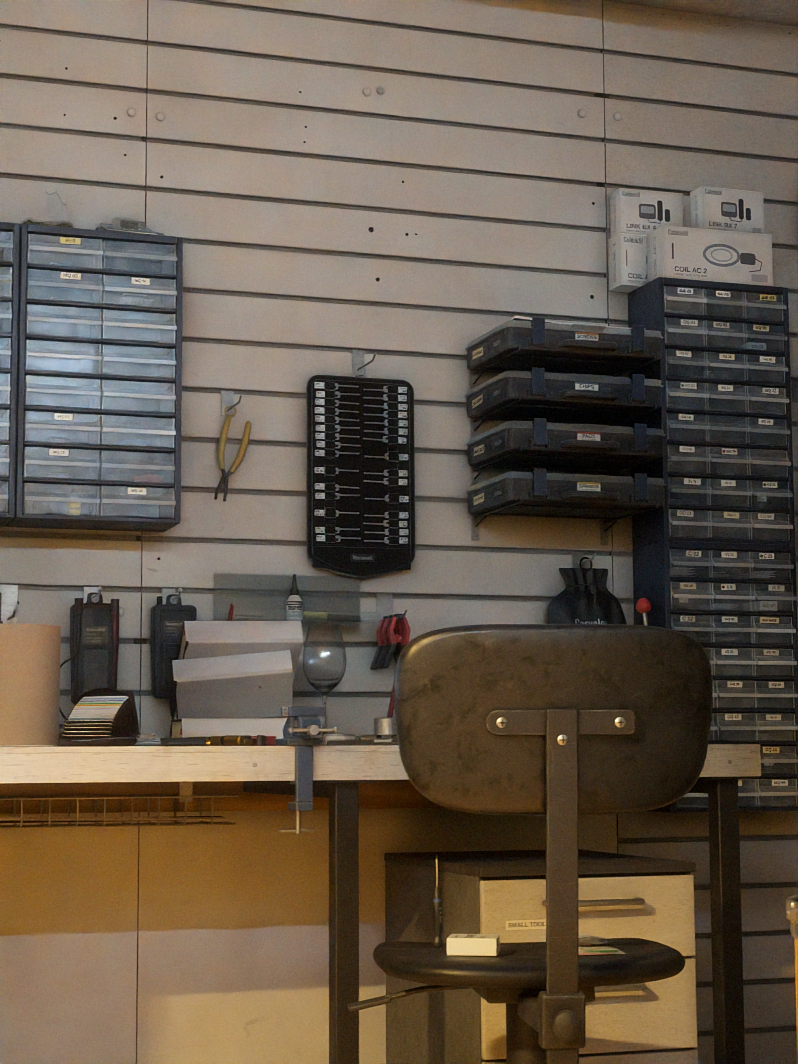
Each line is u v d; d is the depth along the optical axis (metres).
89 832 3.589
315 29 3.919
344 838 3.049
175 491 3.562
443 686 2.477
